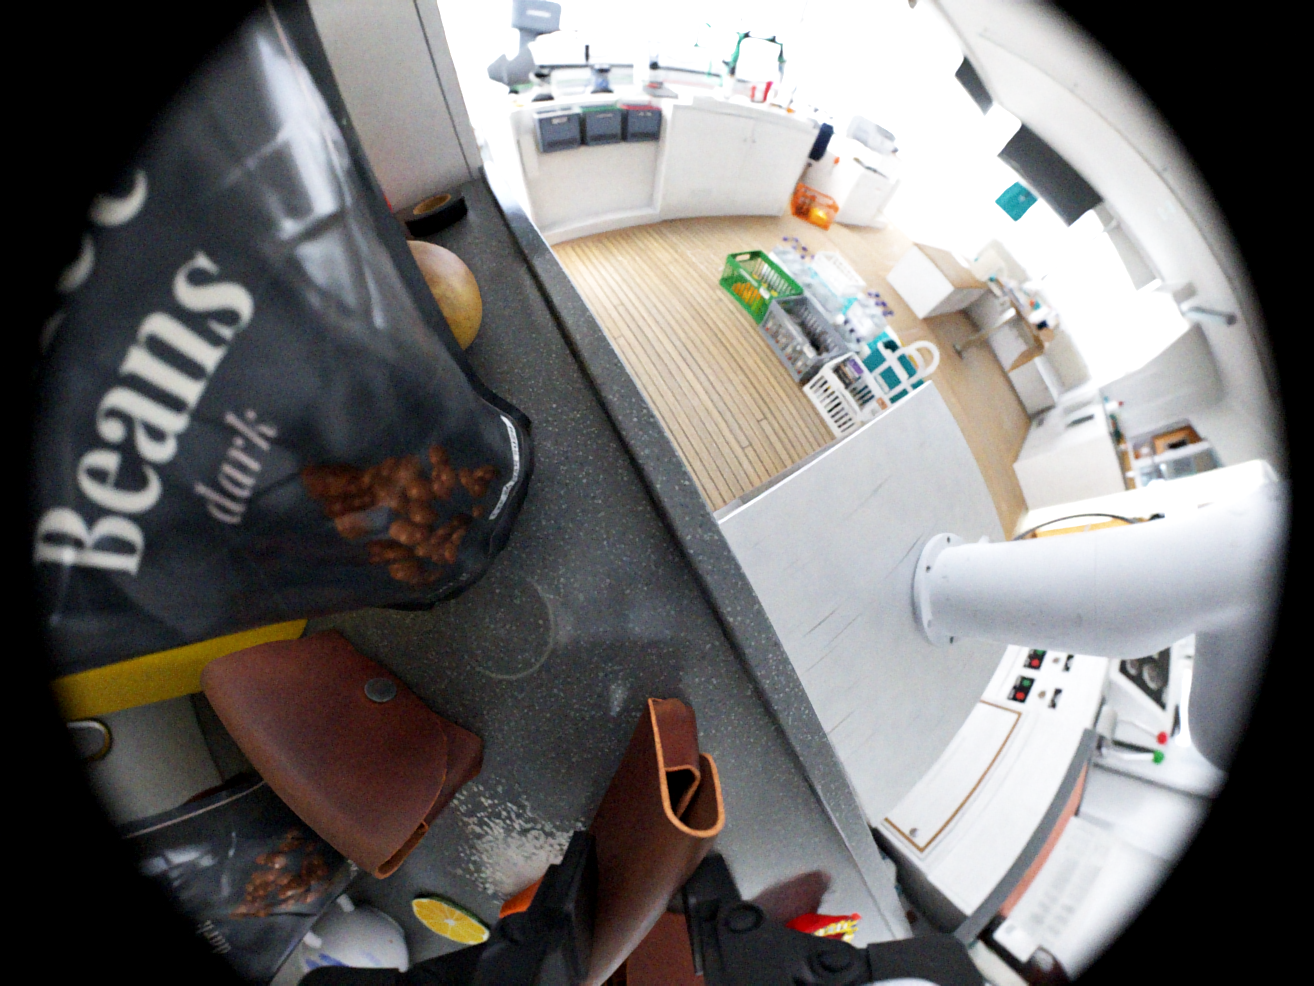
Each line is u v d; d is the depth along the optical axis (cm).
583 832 5.8
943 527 22.7
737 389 122.2
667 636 11.9
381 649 9.9
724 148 104.4
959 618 16.4
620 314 124.8
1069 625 7.2
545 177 97.4
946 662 19.6
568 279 13.8
